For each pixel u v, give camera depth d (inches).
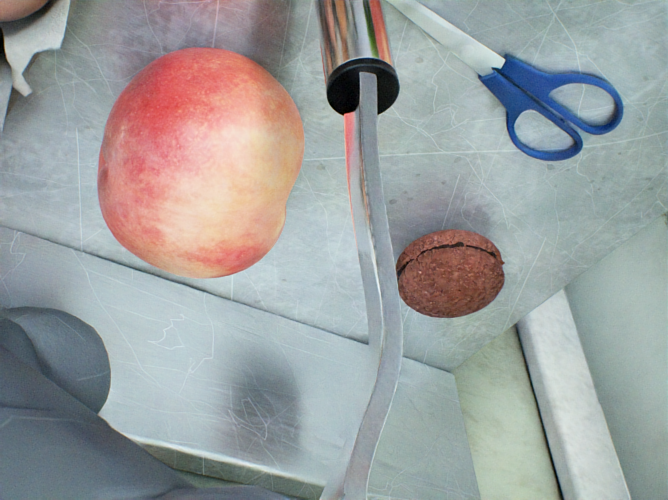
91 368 4.12
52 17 14.89
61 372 4.02
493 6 17.77
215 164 15.88
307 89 18.73
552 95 19.45
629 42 18.68
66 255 21.05
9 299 19.67
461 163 20.57
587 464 27.59
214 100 16.00
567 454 27.43
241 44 17.83
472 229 22.13
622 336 30.29
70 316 4.21
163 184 16.01
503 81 18.84
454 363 25.99
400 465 23.24
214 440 20.58
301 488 21.62
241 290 22.94
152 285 21.94
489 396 27.88
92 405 4.15
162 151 15.89
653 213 22.32
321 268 22.63
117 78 18.13
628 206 22.07
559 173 21.08
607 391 30.17
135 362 20.53
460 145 20.19
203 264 16.98
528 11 17.93
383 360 8.75
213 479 21.07
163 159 15.90
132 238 16.82
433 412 24.91
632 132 20.40
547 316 30.56
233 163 15.93
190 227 16.39
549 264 23.31
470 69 18.76
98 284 21.11
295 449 21.68
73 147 19.25
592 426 28.71
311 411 22.56
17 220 20.57
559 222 22.24
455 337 25.13
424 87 18.97
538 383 28.92
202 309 22.38
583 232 22.57
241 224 16.62
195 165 15.86
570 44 18.57
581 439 28.07
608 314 30.96
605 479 27.67
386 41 11.32
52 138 19.04
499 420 27.55
